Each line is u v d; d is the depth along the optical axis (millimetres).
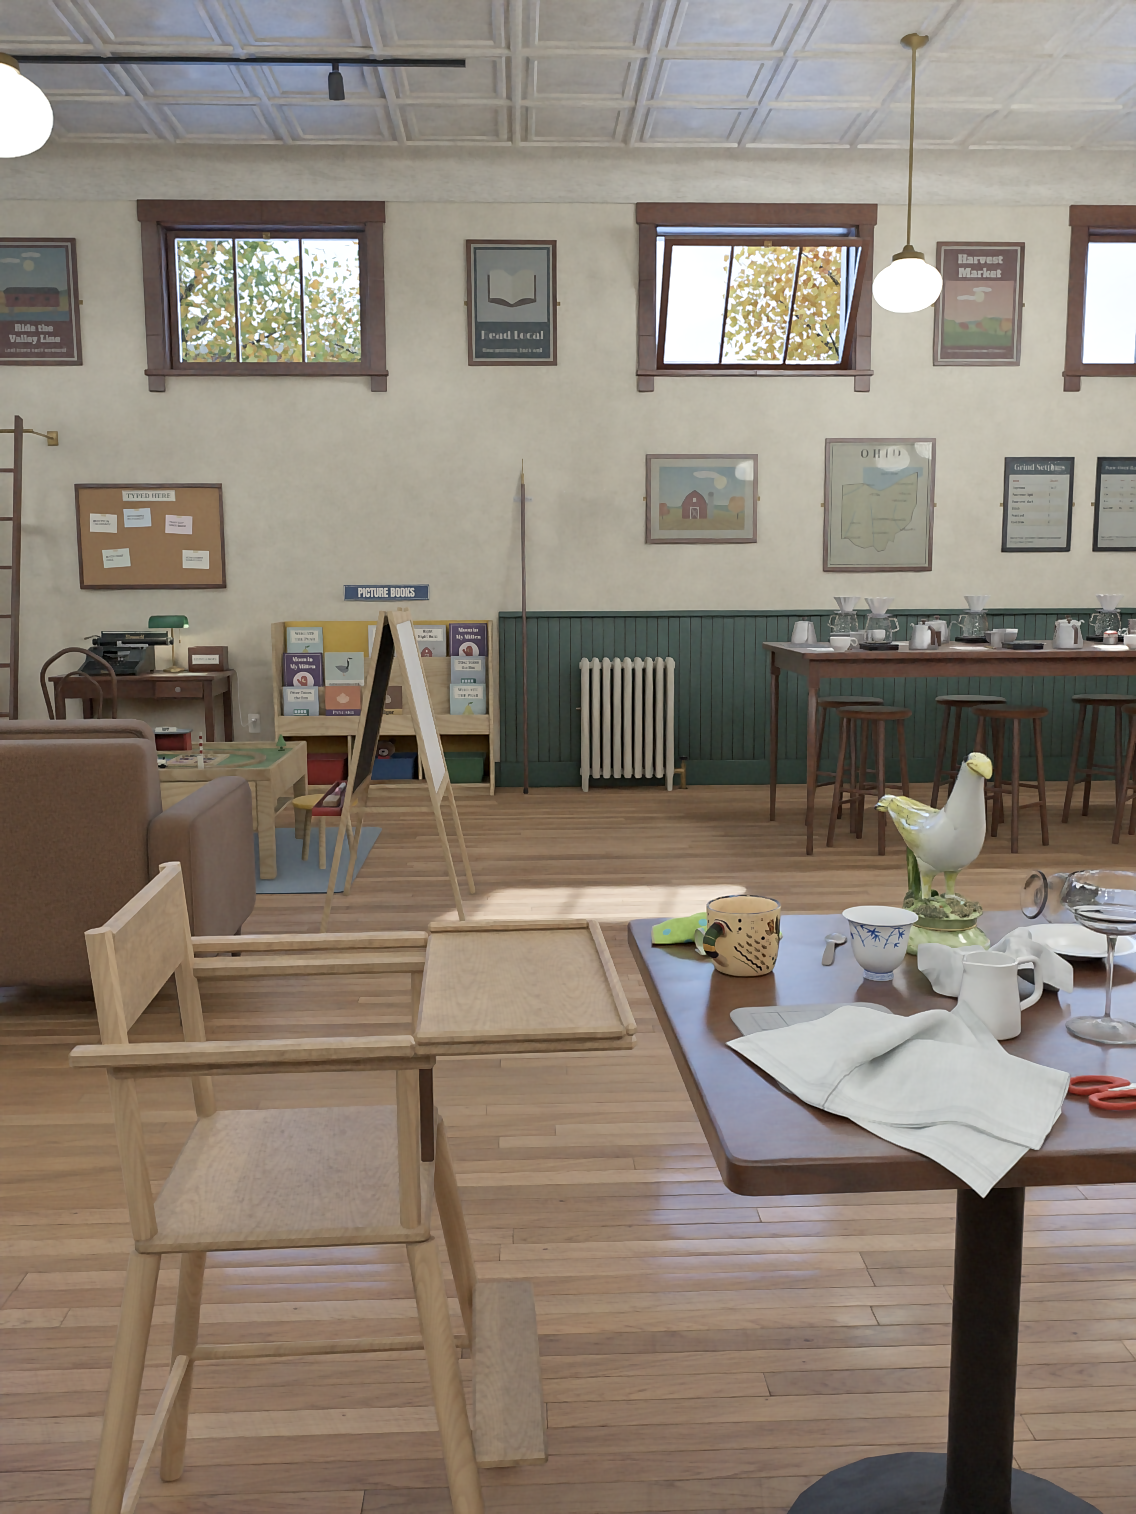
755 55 5745
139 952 1347
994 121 6585
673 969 1542
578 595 7487
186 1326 1663
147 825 3410
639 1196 2534
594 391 7332
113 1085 1261
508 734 7570
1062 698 7668
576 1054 3297
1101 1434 1821
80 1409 1889
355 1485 1726
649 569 7482
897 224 7270
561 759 7602
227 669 7401
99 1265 2288
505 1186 2579
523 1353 1514
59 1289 2212
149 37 5564
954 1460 1489
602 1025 1249
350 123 6607
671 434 7382
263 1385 1943
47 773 3361
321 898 4946
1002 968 1289
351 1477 1742
